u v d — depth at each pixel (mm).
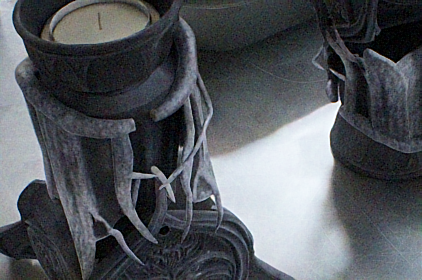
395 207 474
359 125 458
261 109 526
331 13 423
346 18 409
